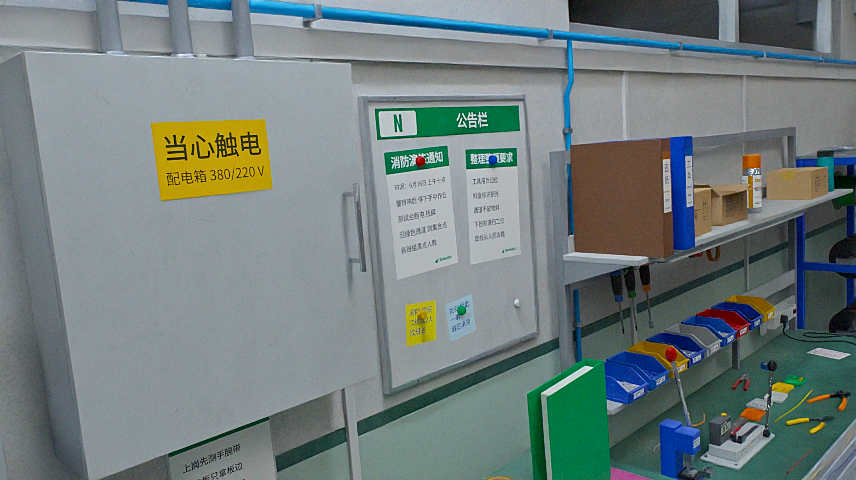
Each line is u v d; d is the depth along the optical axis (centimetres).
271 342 122.9
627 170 188.8
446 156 172.2
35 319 109.6
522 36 188.8
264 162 120.3
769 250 331.9
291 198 124.5
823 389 268.0
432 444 175.4
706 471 207.5
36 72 95.1
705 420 248.0
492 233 185.8
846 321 346.6
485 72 183.5
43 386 111.8
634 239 190.4
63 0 111.5
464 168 177.0
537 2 197.8
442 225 172.2
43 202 98.0
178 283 110.4
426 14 167.6
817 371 287.4
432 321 171.2
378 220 157.6
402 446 168.1
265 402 122.6
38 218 100.5
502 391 194.2
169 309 109.6
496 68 186.5
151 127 106.3
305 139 126.1
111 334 103.5
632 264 186.0
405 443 168.8
